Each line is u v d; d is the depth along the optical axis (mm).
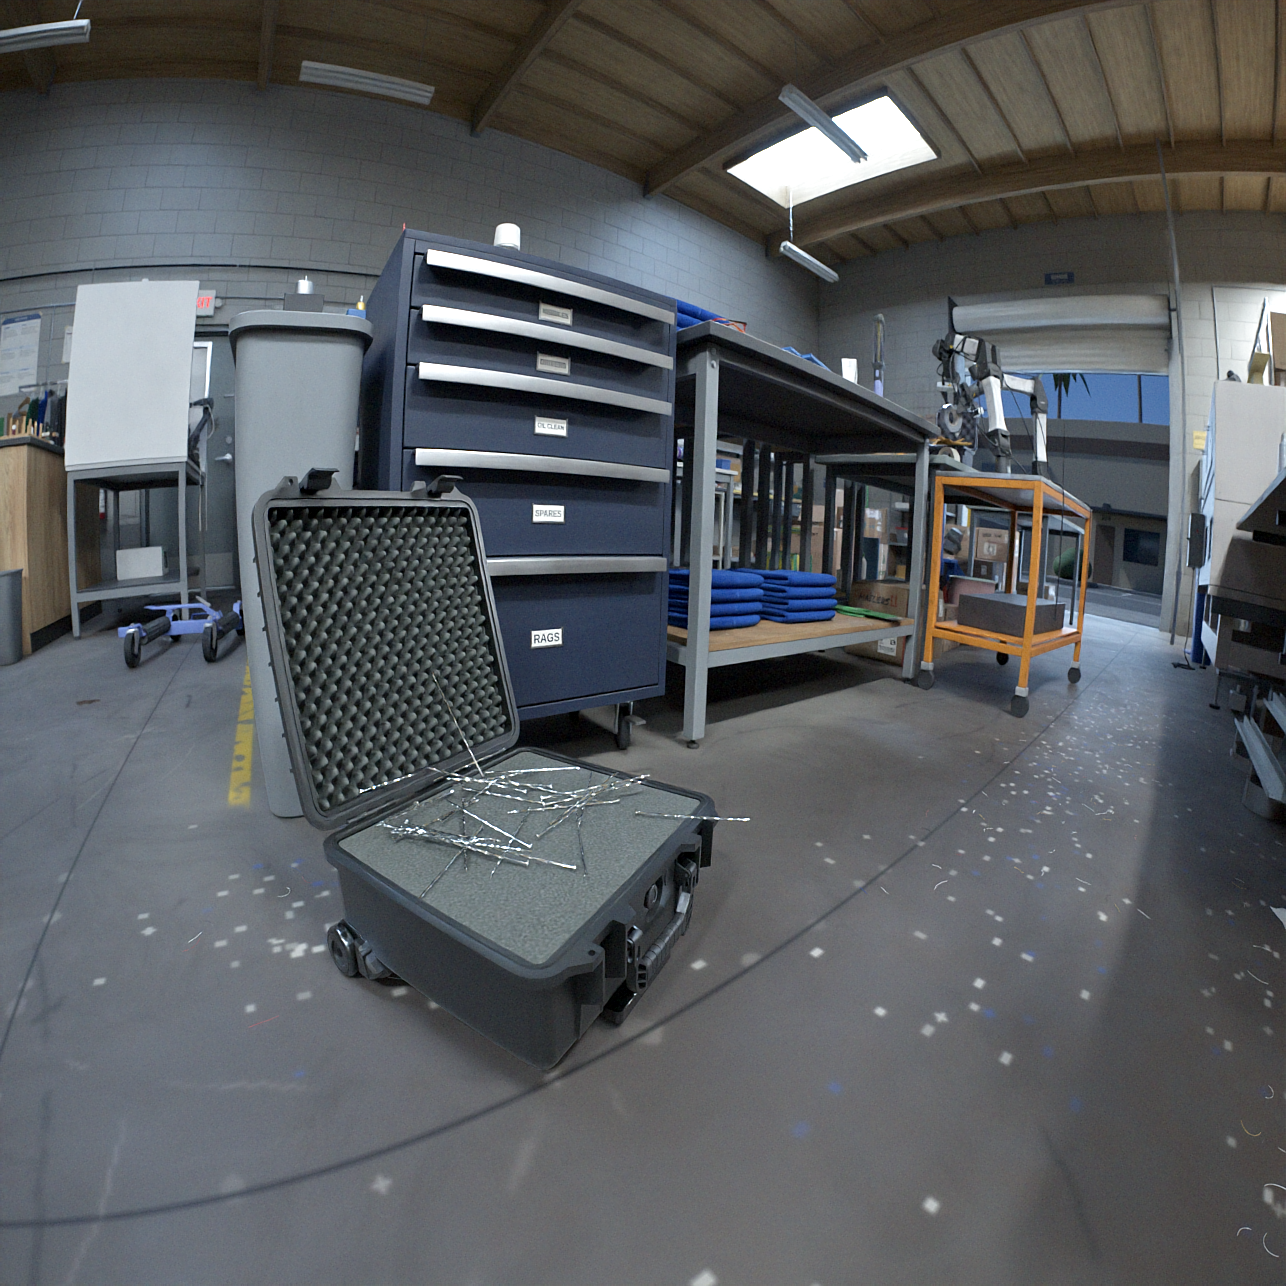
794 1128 458
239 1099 396
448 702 831
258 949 602
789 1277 320
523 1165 413
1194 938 592
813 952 711
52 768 888
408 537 823
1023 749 1447
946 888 834
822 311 8796
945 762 1363
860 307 8194
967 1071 492
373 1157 389
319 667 658
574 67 4333
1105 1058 455
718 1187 403
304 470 845
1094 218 4978
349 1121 417
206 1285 226
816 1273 320
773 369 1415
